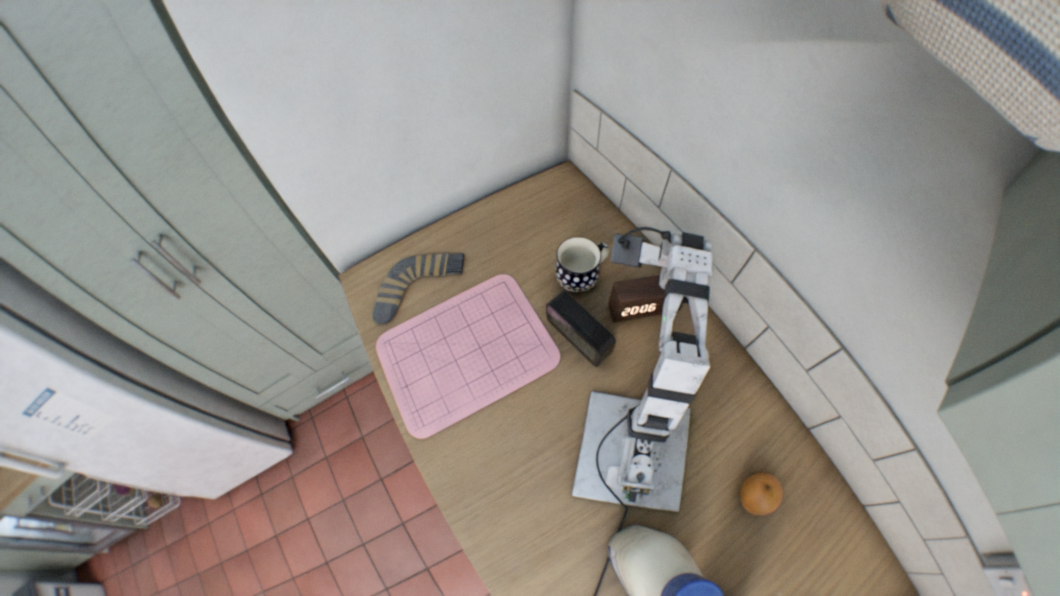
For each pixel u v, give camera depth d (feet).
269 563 3.717
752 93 1.346
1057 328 0.193
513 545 1.709
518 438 1.980
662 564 1.152
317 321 3.578
